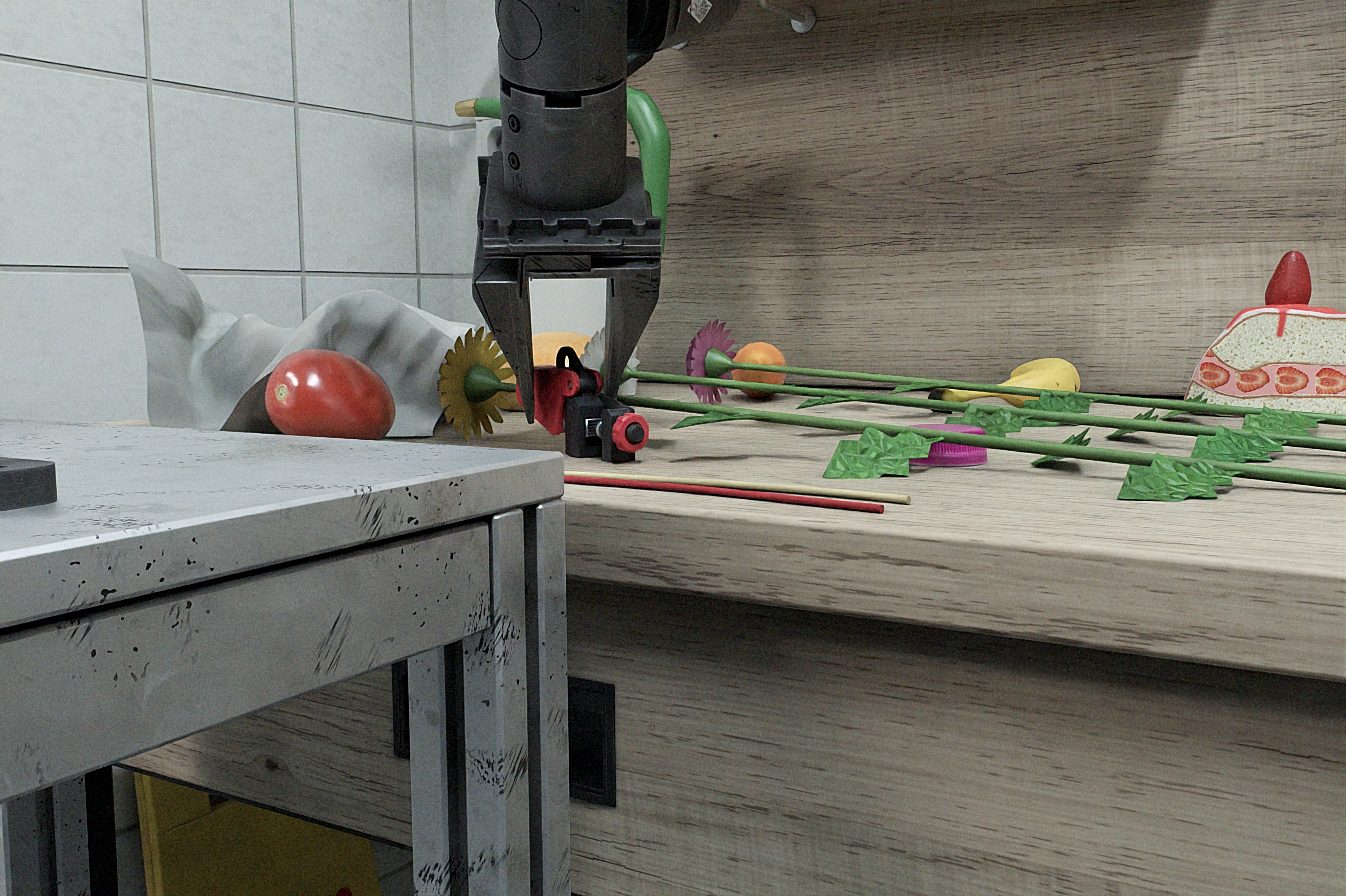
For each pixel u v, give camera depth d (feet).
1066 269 3.211
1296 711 1.266
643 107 3.161
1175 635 1.255
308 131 3.920
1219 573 1.229
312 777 2.031
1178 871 1.340
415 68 4.283
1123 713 1.354
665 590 1.569
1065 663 1.382
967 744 1.449
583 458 2.037
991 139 3.280
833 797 1.545
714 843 1.641
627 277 1.943
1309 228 2.921
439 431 2.482
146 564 1.005
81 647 0.967
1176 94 3.041
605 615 1.699
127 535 0.990
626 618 1.682
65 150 3.276
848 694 1.521
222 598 1.078
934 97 3.349
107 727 0.990
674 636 1.645
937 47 3.332
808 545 1.457
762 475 1.823
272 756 2.077
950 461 1.900
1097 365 3.193
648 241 1.938
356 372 2.131
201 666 1.063
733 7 2.038
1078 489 1.667
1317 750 1.260
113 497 1.160
